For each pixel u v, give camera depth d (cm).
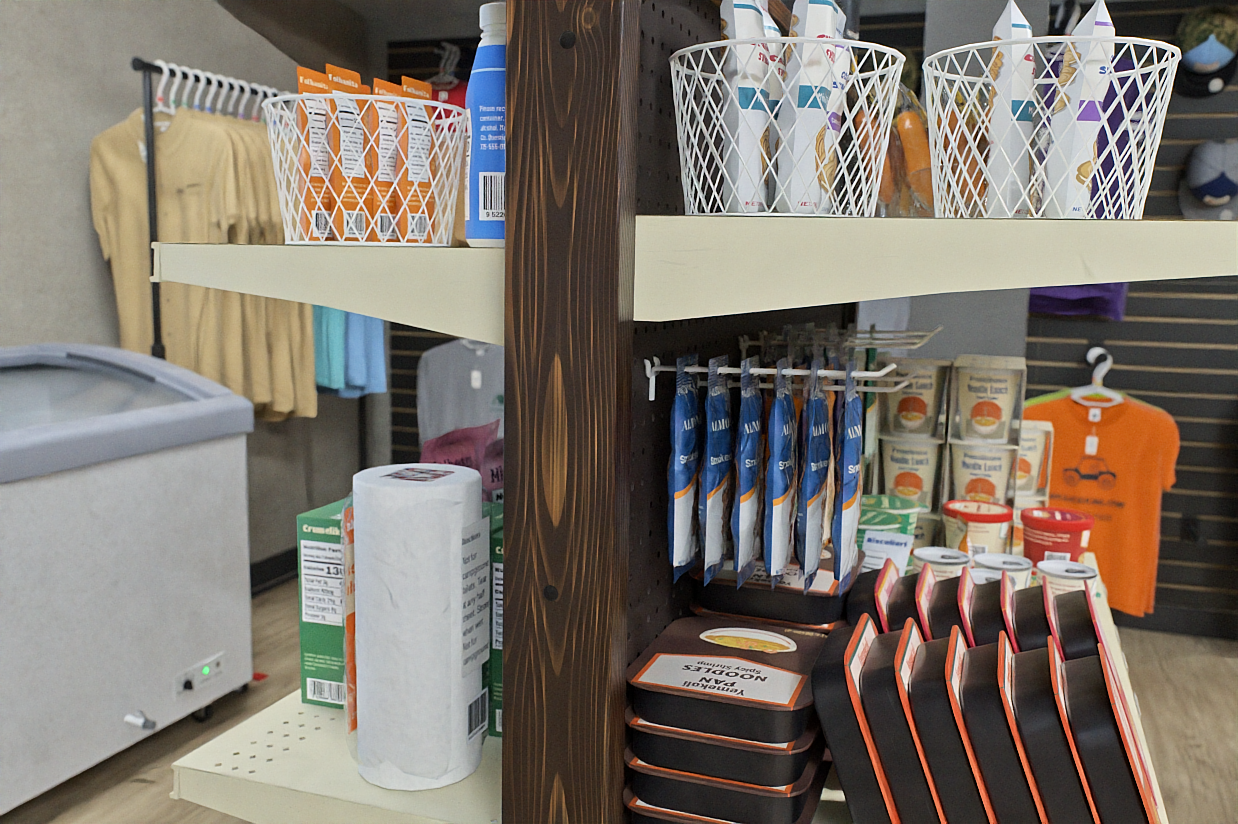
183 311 282.8
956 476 160.9
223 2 344.9
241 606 266.9
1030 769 79.9
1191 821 230.9
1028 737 79.6
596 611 80.3
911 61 344.4
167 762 247.9
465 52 405.1
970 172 96.8
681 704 86.6
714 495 88.7
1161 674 314.5
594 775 82.1
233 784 100.3
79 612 219.7
